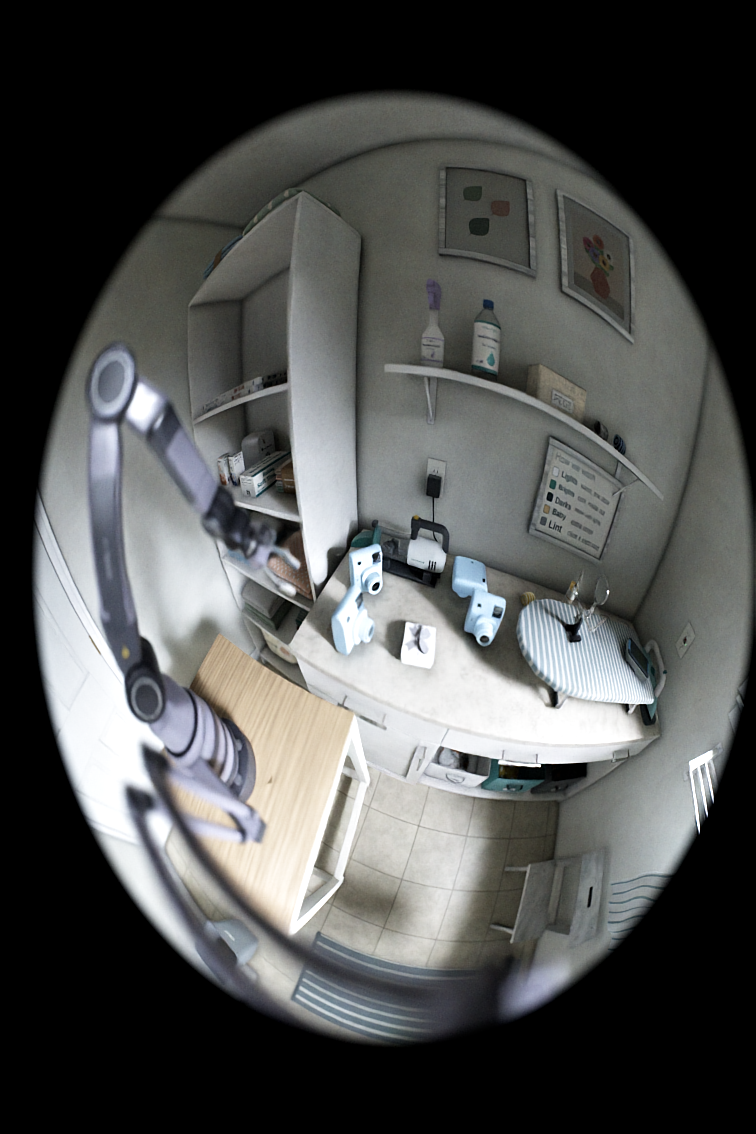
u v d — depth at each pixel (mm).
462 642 668
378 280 514
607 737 374
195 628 914
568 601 717
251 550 357
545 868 442
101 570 77
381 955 310
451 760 1056
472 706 533
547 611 596
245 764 363
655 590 508
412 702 543
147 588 556
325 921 431
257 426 957
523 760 528
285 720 507
